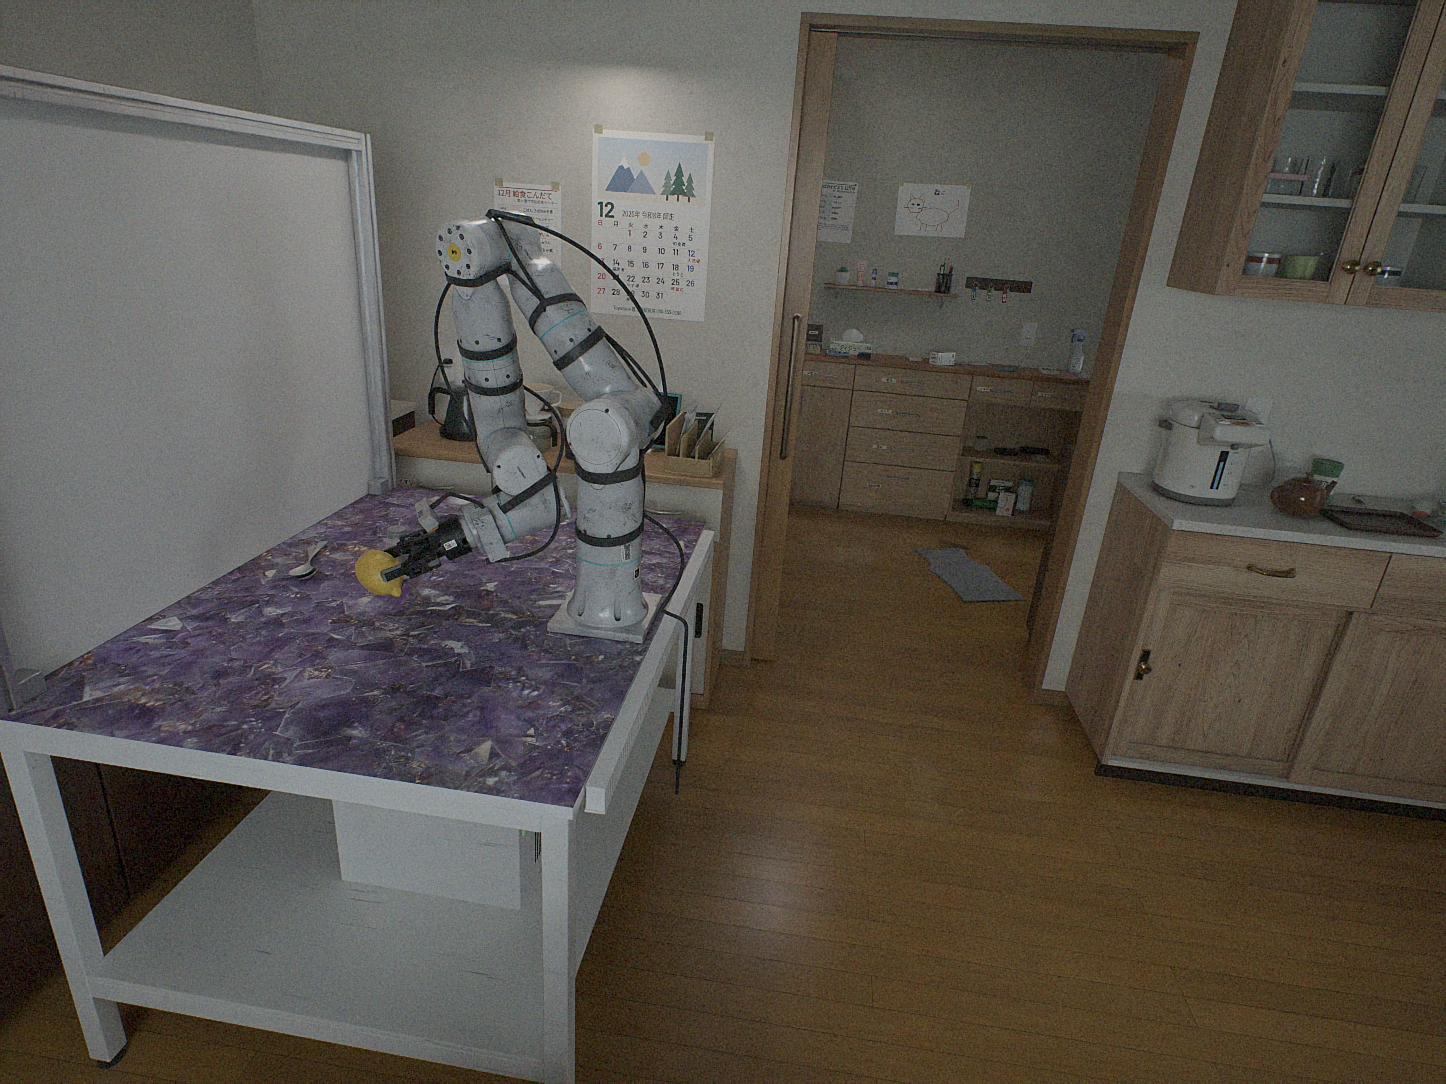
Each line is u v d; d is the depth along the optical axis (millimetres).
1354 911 2035
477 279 1429
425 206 2523
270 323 1728
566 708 1318
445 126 2435
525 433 1612
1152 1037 1672
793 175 2350
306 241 1814
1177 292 2341
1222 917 1986
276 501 1813
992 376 4211
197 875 1598
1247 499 2337
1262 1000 1773
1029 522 4484
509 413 1578
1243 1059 1640
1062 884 2051
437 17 2336
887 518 4543
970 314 4401
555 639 1524
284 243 1743
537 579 1761
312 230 1830
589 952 1768
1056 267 4268
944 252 4311
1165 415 2462
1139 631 2262
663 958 1767
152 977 1389
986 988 1753
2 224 1155
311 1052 1522
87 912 1374
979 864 2097
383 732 1227
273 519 1810
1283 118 1898
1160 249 2308
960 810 2288
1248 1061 1637
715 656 2692
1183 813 2343
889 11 2192
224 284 1586
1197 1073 1605
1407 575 2097
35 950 1529
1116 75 3941
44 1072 1456
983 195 4194
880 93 4093
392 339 2685
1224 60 2124
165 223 1432
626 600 1557
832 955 1805
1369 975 1855
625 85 2335
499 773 1157
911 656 3093
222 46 2290
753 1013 1660
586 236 2493
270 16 2390
